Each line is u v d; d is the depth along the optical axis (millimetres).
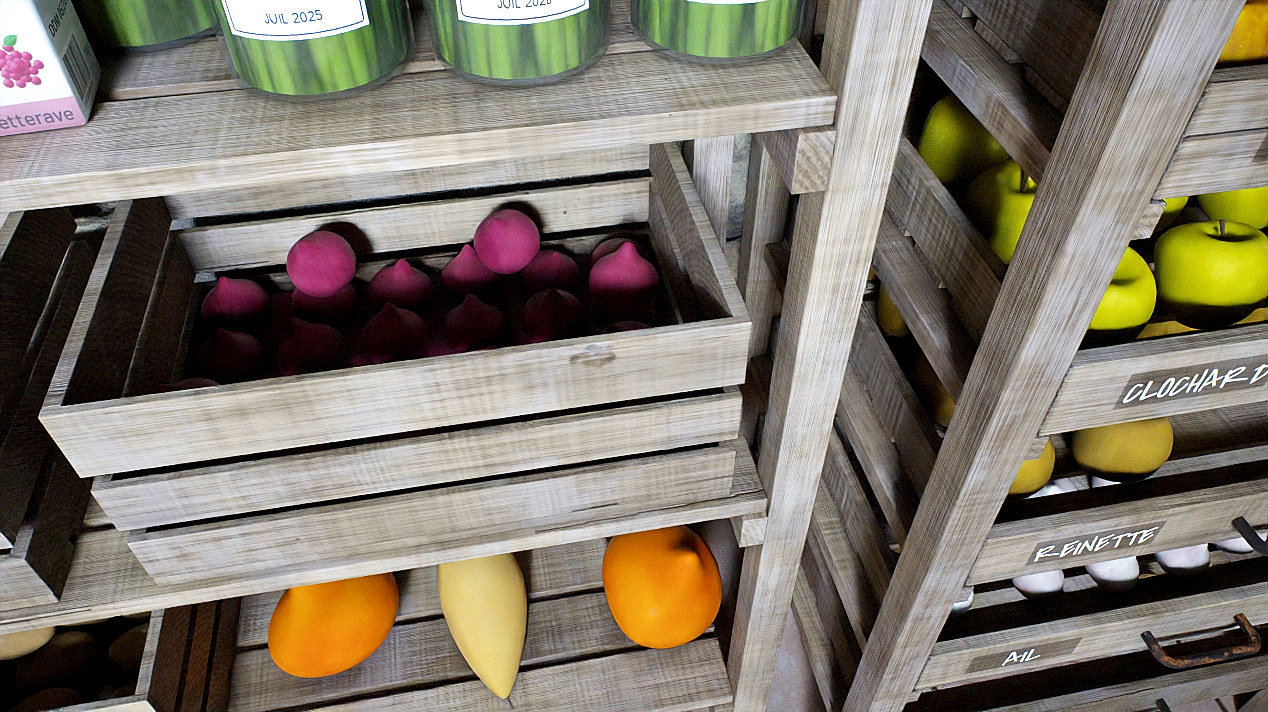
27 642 910
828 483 926
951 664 752
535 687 1021
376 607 996
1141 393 526
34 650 920
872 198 540
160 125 476
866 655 773
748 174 954
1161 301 599
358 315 849
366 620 983
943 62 544
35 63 446
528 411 637
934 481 598
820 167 517
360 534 699
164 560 677
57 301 752
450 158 475
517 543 731
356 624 977
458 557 729
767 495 754
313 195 816
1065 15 462
